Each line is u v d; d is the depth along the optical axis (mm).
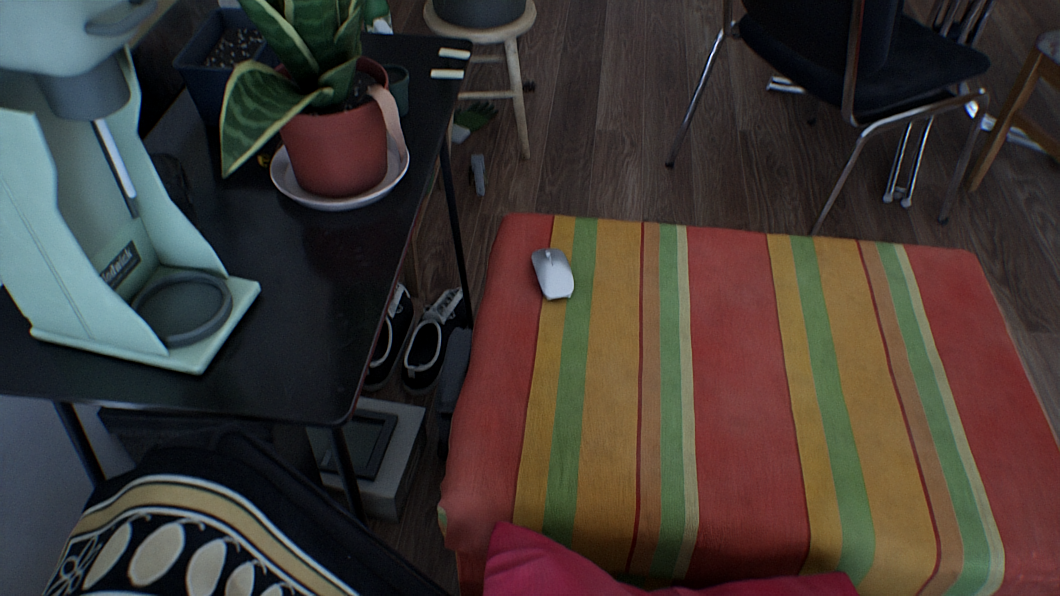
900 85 1714
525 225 1383
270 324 861
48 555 1179
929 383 1153
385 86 952
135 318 765
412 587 868
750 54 2744
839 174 1754
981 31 2175
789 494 1017
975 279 1307
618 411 1103
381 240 961
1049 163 2321
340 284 906
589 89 2563
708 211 2136
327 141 937
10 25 554
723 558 1004
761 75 2645
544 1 3002
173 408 783
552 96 2529
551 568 747
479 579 1176
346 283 908
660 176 2242
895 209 2157
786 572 1020
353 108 944
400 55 1276
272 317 868
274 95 772
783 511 1001
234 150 657
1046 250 2049
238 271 918
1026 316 1881
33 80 668
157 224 845
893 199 2187
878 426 1097
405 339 1765
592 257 1324
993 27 2919
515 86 2139
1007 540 979
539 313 1232
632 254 1331
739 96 2550
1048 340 1828
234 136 664
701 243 1355
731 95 2553
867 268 1319
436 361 1675
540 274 1262
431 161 1076
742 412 1110
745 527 989
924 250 1355
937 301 1267
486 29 1995
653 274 1298
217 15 1164
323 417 776
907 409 1119
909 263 1329
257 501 689
